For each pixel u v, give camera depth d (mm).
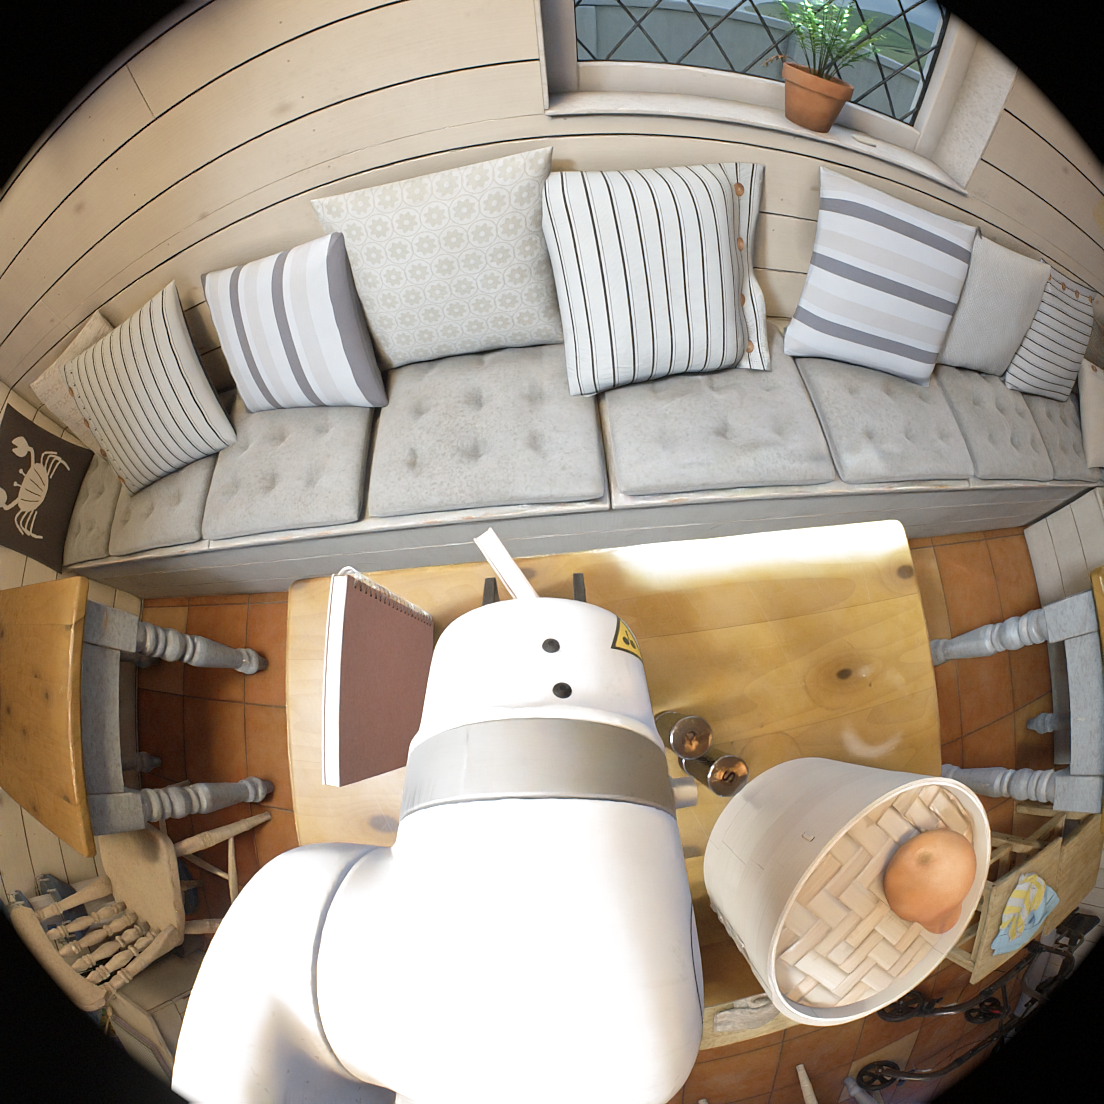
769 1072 648
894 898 169
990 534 1196
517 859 75
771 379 816
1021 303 558
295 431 834
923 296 603
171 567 975
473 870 74
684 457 762
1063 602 521
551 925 64
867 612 428
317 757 413
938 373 836
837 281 654
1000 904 455
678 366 755
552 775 90
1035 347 668
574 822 82
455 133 499
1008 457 733
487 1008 51
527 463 774
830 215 579
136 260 508
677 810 383
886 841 212
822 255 647
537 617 143
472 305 710
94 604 563
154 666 1216
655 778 102
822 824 228
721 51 417
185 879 924
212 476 864
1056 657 971
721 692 416
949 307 609
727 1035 470
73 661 466
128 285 556
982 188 420
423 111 448
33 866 400
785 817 275
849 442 762
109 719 550
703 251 609
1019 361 736
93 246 414
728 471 757
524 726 99
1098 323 539
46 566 806
